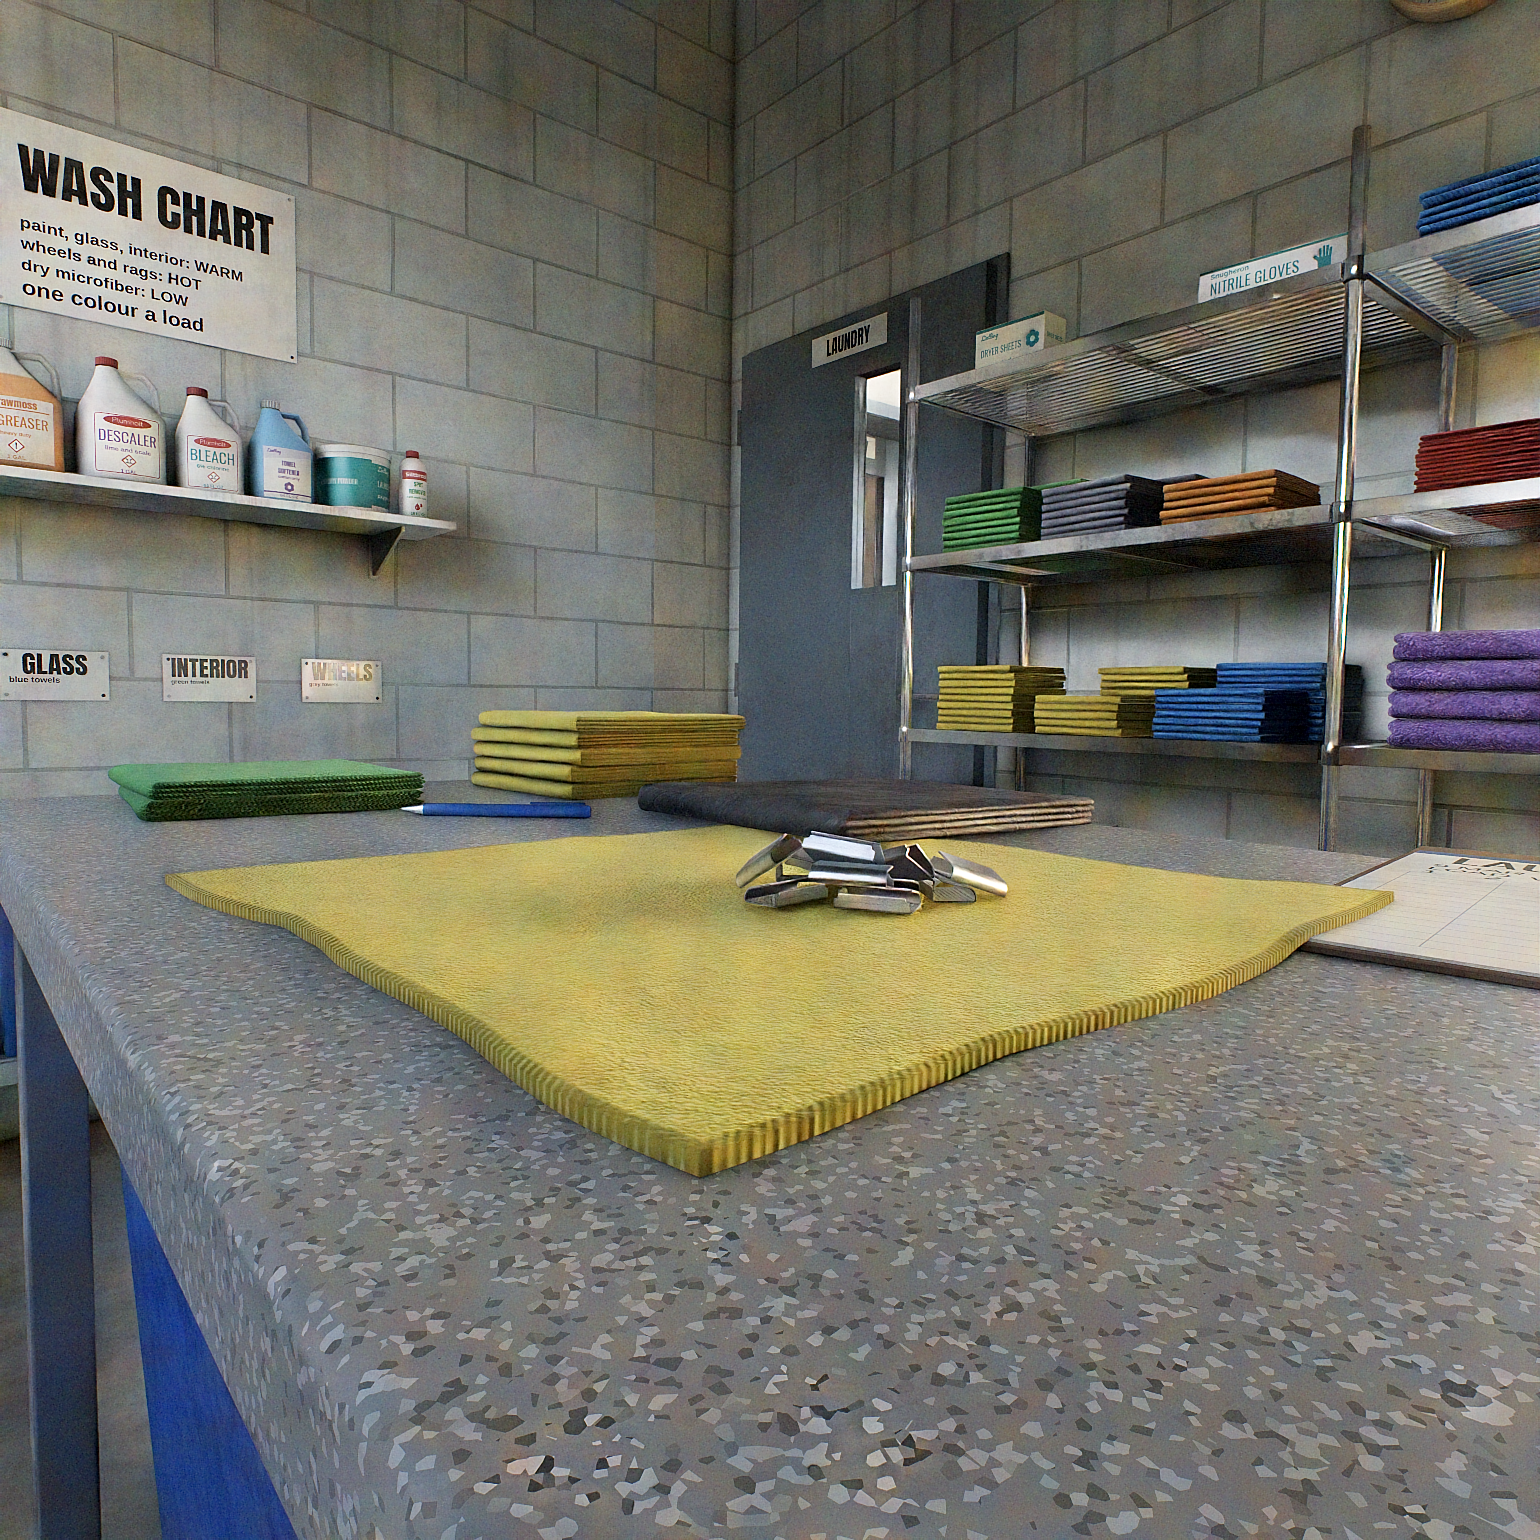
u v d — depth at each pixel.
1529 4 1.738
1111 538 1.859
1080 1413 0.133
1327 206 1.991
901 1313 0.155
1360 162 1.529
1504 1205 0.191
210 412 2.279
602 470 3.120
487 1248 0.171
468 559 2.865
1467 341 1.808
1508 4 1.761
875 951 0.364
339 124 2.583
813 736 3.073
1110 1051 0.272
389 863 0.529
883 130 2.863
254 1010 0.297
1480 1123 0.228
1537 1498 0.120
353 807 0.793
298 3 2.507
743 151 3.328
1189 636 2.230
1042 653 2.518
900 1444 0.127
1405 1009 0.314
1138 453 2.308
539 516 2.995
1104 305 2.361
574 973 0.329
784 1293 0.159
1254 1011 0.309
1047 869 0.547
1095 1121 0.227
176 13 2.345
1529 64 1.741
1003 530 2.073
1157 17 2.242
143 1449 1.349
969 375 2.091
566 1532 0.113
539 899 0.448
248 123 2.452
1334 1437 0.130
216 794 0.731
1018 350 2.101
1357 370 1.548
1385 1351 0.147
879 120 2.873
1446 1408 0.135
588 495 3.094
